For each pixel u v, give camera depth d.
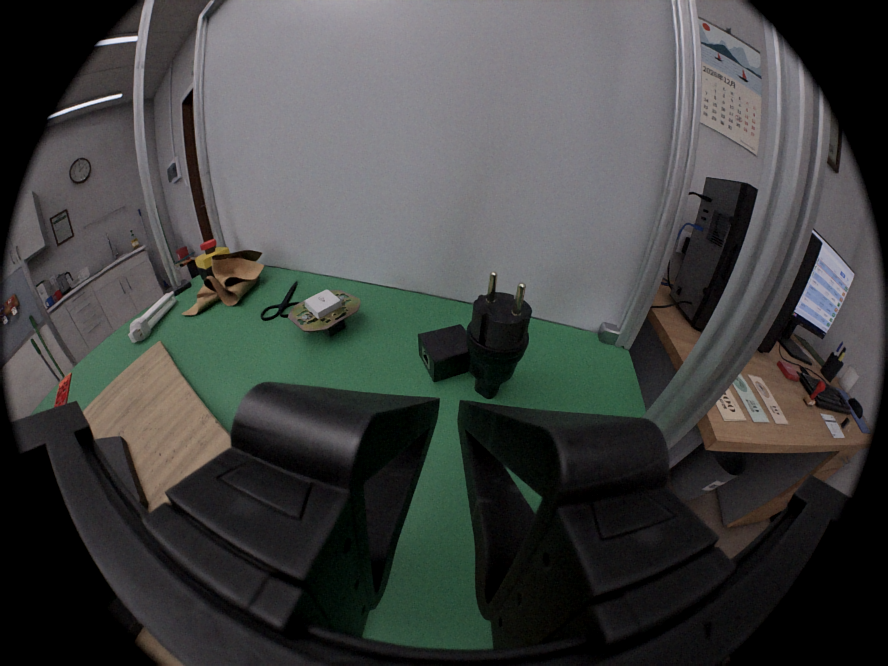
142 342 0.203
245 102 0.224
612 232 0.194
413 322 0.264
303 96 0.206
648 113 0.117
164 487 0.073
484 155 0.201
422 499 0.120
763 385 0.227
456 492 0.124
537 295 0.261
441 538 0.101
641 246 0.187
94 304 0.849
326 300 0.236
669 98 0.097
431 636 0.055
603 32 0.086
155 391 0.132
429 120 0.195
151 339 0.211
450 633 0.056
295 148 0.256
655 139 0.128
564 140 0.166
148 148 1.102
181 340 0.217
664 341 0.387
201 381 0.171
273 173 0.291
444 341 0.201
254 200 0.336
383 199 0.263
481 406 0.066
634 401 0.172
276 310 0.280
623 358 0.219
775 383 0.221
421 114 0.193
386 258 0.308
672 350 0.352
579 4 0.074
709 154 0.368
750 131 0.221
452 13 0.115
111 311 1.072
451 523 0.108
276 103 0.218
